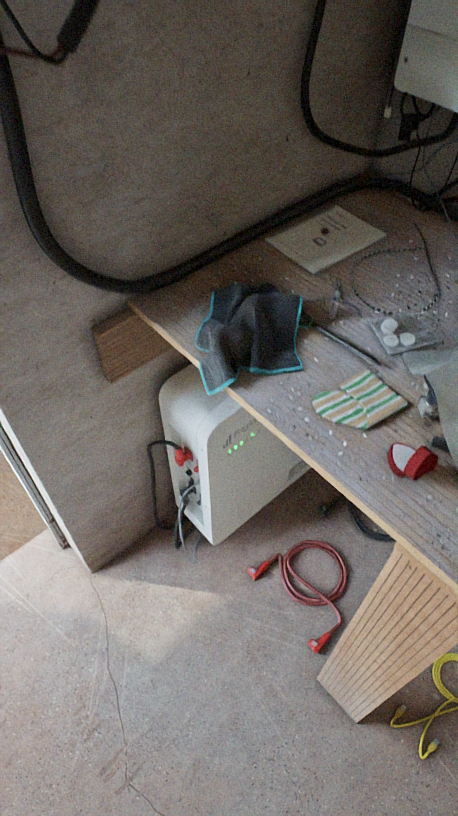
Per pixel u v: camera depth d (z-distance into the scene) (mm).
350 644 1083
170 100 812
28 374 952
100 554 1555
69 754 1319
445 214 1096
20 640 1485
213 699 1392
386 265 1060
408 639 867
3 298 824
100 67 711
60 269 862
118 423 1224
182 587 1573
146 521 1625
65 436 1125
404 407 832
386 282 1028
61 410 1068
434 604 745
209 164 940
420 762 1305
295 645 1472
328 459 781
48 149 731
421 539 704
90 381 1074
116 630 1499
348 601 1545
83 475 1254
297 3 860
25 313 868
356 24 975
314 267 1048
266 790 1272
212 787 1276
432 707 1377
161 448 1423
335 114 1084
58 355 972
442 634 773
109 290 910
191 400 1156
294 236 1117
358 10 957
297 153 1078
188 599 1551
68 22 604
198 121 870
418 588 755
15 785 1281
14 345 892
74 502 1298
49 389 1009
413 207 1187
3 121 643
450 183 1112
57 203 788
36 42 643
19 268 811
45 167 742
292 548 1633
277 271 1051
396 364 896
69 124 729
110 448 1263
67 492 1252
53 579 1590
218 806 1254
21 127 649
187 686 1411
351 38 987
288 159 1071
